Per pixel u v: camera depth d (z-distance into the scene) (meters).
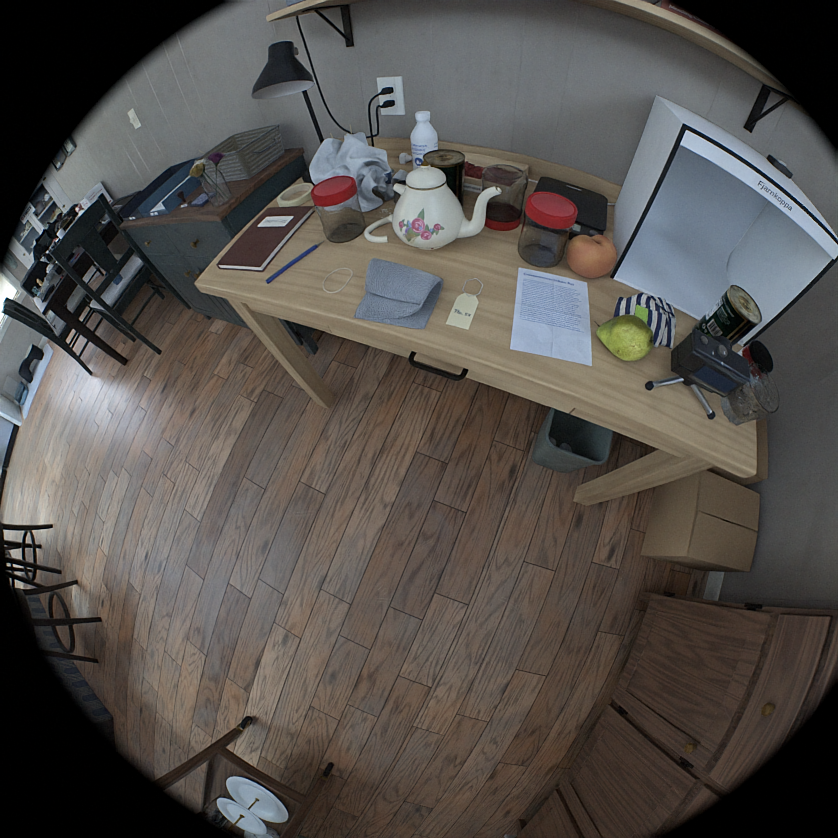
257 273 0.522
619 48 0.257
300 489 1.119
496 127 0.547
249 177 0.635
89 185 0.851
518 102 0.467
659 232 0.567
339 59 0.419
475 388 1.265
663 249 0.547
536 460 1.116
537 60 0.354
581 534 1.053
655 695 0.533
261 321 0.708
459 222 0.472
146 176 0.847
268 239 0.540
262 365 1.321
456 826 0.549
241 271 0.529
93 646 0.699
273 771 0.630
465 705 0.825
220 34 0.261
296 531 1.061
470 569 1.019
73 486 1.059
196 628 0.877
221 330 1.412
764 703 0.214
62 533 0.933
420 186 0.404
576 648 0.895
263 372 1.307
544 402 0.550
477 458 1.163
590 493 0.956
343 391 1.266
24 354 1.303
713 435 0.395
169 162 0.772
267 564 1.009
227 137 0.672
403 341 0.467
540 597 0.976
